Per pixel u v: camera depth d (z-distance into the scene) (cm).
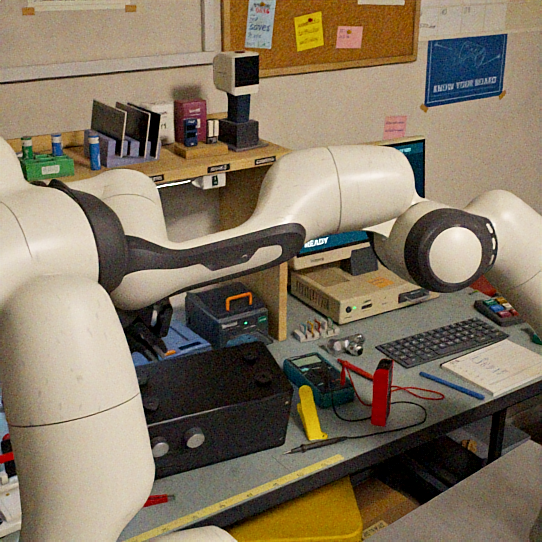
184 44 181.3
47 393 65.8
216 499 135.2
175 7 177.6
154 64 177.1
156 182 154.7
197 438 135.6
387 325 193.9
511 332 191.3
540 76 248.7
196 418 135.3
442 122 231.9
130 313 112.8
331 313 194.2
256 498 135.8
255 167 179.5
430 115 228.6
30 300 66.7
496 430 219.6
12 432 68.2
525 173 258.5
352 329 191.8
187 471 142.0
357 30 205.0
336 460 145.3
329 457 146.1
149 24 175.5
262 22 189.4
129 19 172.7
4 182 78.1
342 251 201.3
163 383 139.7
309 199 101.8
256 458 145.6
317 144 209.9
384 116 219.5
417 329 192.2
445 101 230.0
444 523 137.8
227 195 191.9
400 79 218.6
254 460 145.1
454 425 159.7
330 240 198.5
